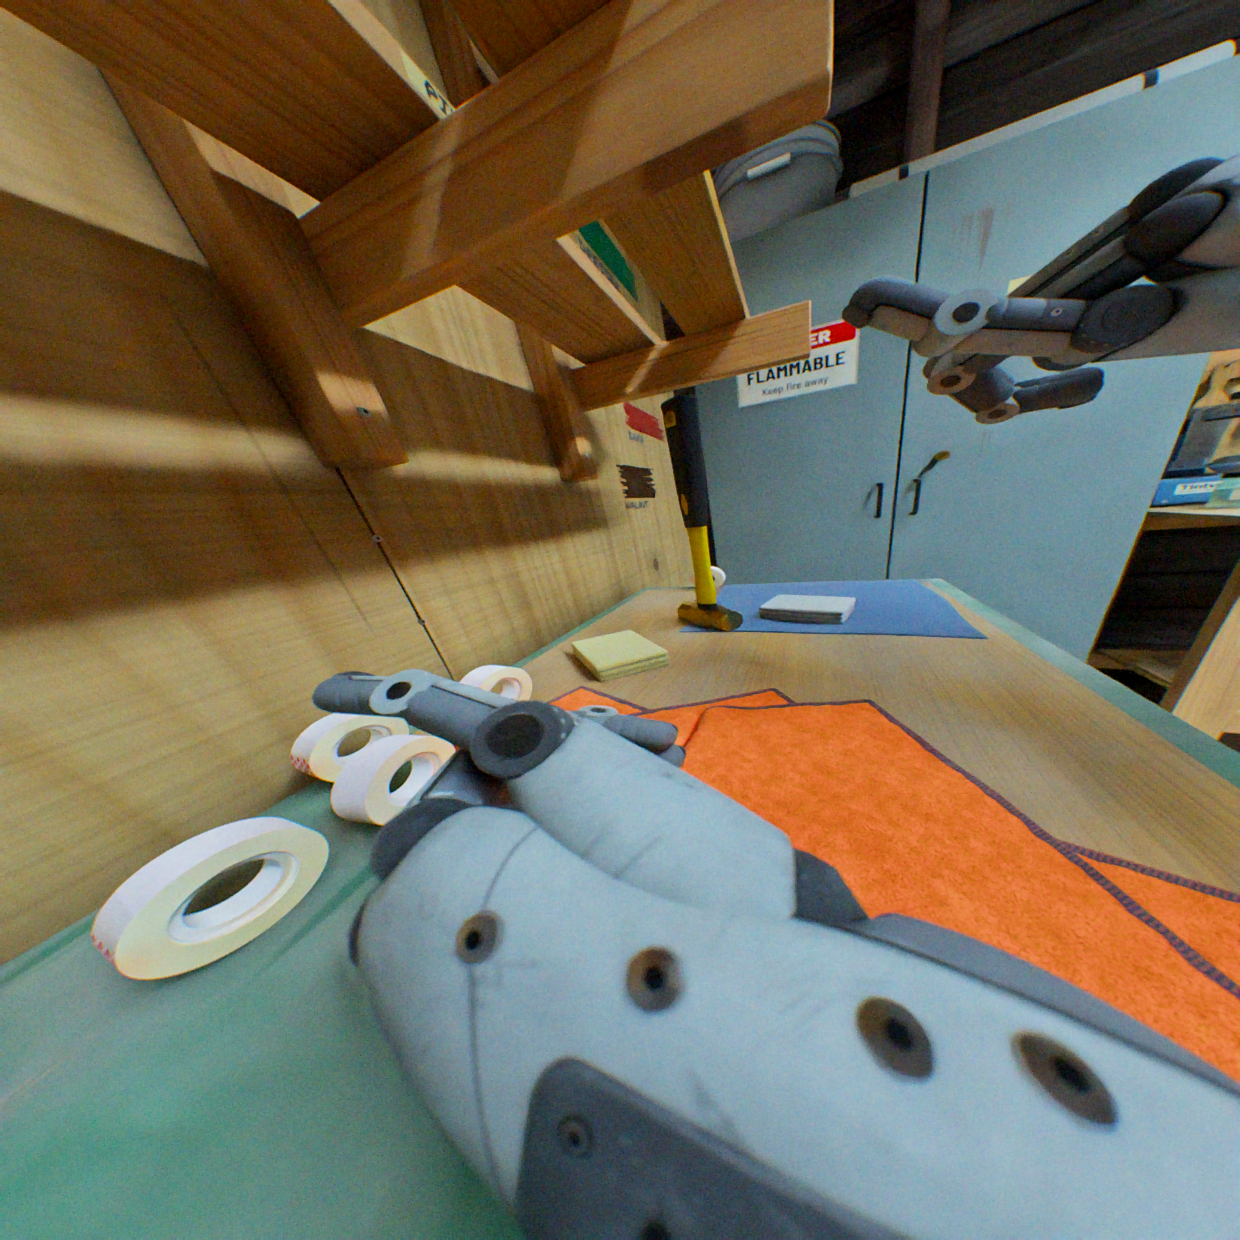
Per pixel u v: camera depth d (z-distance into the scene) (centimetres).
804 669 29.8
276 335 21.6
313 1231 7.7
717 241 27.2
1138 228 10.6
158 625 19.0
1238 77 54.7
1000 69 87.7
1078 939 10.7
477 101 16.4
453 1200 7.8
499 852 5.4
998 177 65.8
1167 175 10.5
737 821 5.7
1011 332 12.1
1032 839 13.7
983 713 21.8
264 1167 8.5
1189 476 95.5
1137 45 81.0
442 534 34.2
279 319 21.0
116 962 10.9
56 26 13.0
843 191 104.7
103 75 17.6
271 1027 11.1
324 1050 10.4
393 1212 7.8
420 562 32.2
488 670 26.4
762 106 14.0
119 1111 9.7
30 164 16.0
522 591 43.9
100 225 17.6
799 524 105.1
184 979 12.6
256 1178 8.4
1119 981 9.8
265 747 22.7
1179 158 59.4
